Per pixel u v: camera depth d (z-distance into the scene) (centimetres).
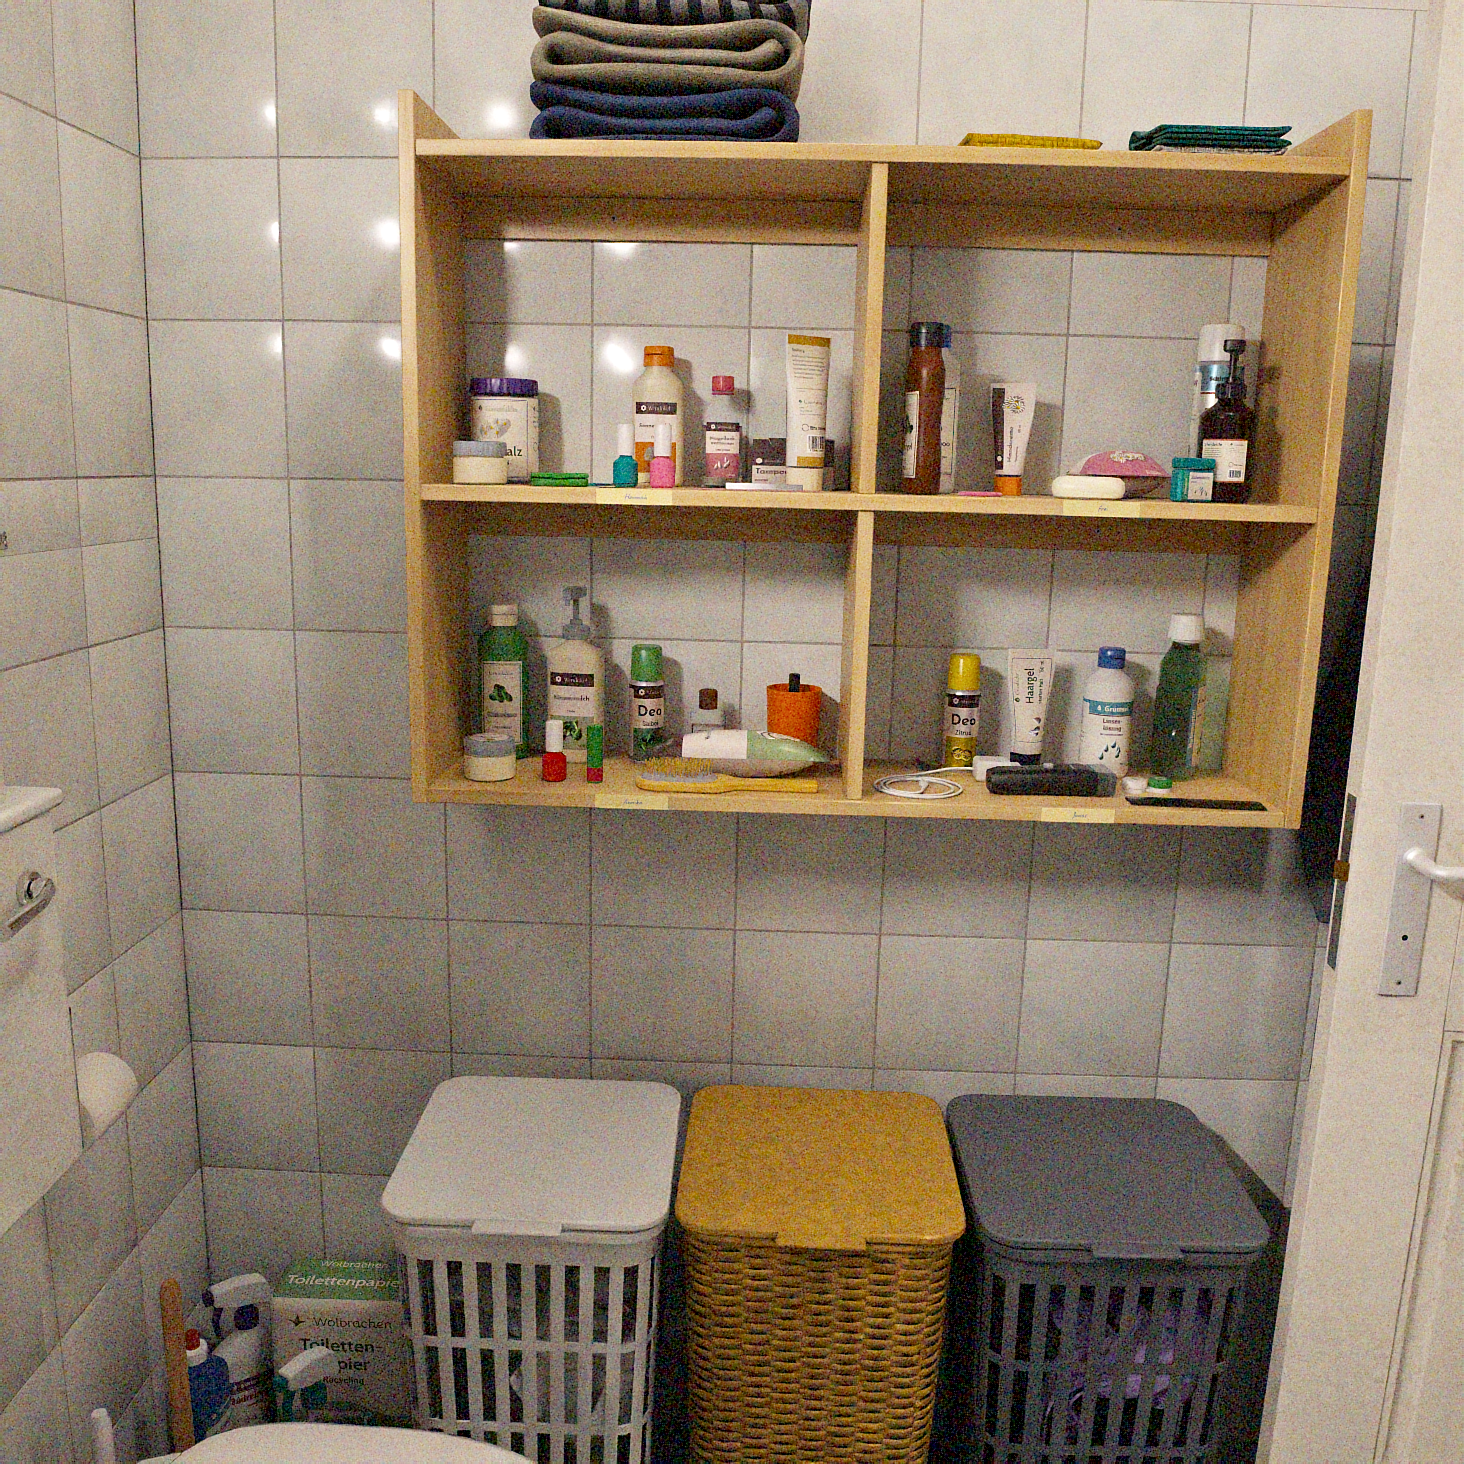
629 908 179.8
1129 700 163.6
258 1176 190.2
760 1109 172.2
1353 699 166.7
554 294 164.1
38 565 143.3
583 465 168.2
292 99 160.4
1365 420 163.6
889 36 156.6
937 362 144.6
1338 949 136.1
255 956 183.2
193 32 159.2
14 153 135.1
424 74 159.3
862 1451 152.7
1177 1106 174.9
